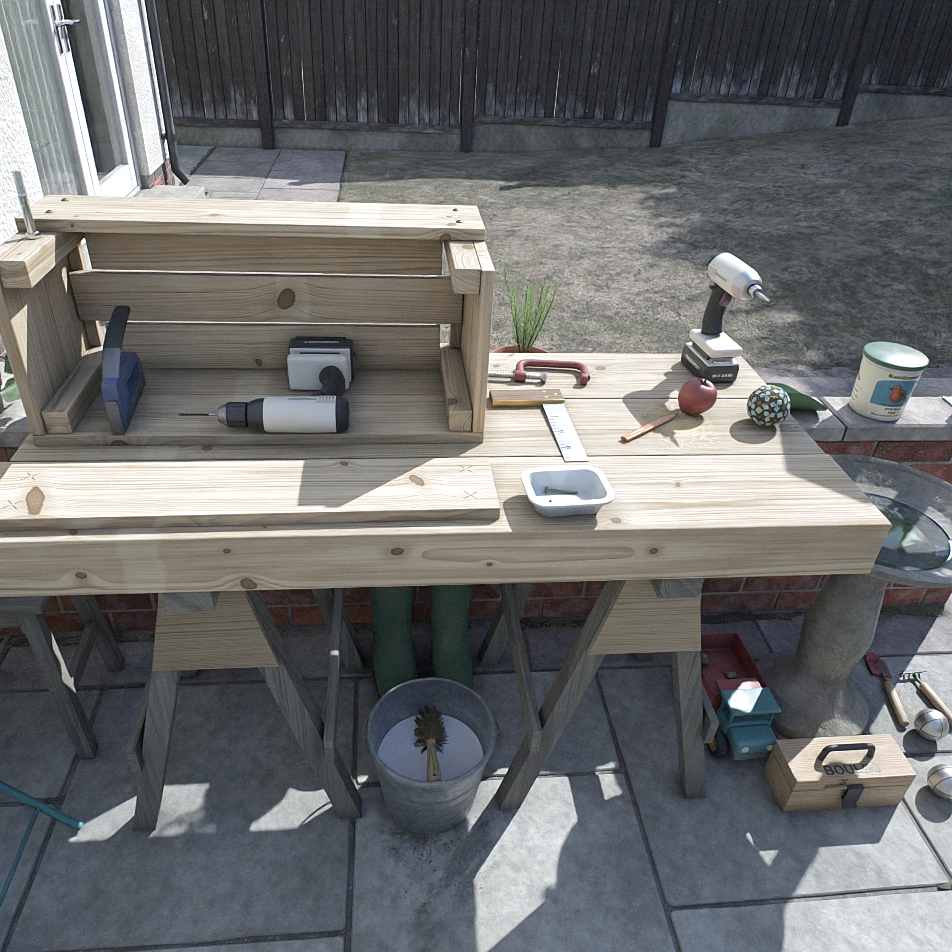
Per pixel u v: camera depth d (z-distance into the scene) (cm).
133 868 148.8
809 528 115.0
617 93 741.8
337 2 678.2
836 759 164.8
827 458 131.2
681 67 734.3
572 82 732.5
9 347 112.5
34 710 178.1
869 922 147.3
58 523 104.5
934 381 376.4
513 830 159.4
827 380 371.2
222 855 151.9
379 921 143.0
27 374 115.3
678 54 727.7
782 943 143.3
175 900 144.3
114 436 122.3
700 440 134.1
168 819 157.5
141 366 133.7
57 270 126.2
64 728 174.5
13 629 195.6
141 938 138.5
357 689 188.6
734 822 163.3
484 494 113.8
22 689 183.3
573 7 697.7
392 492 113.0
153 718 136.8
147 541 104.6
